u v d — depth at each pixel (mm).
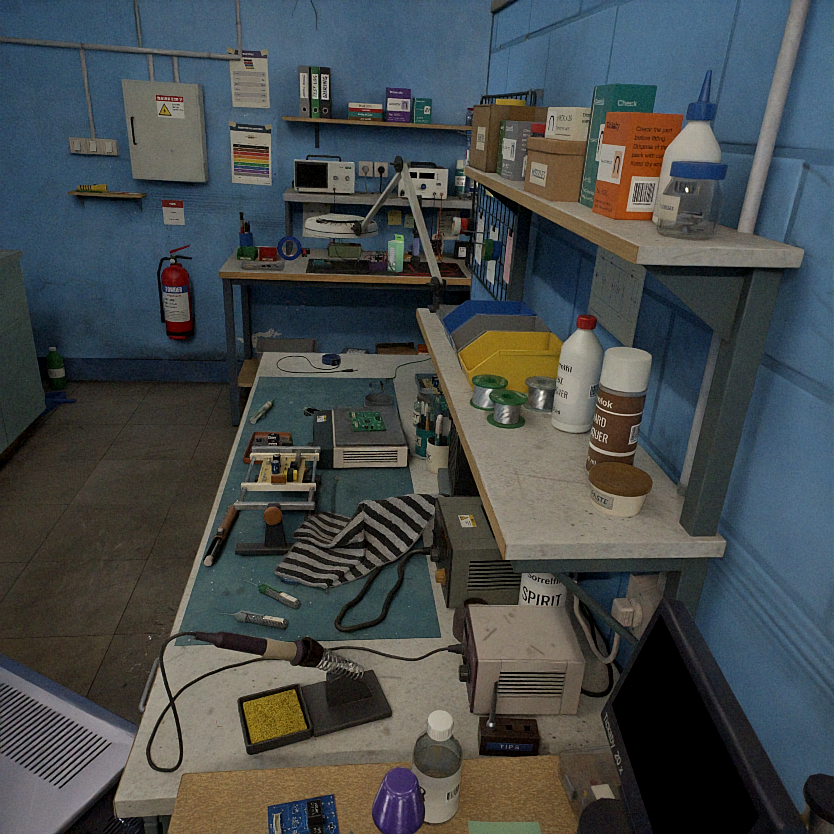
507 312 1455
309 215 3936
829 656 642
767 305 685
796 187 692
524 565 780
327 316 4175
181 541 2703
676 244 650
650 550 776
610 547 769
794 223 694
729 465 753
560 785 798
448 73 3723
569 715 995
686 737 420
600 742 955
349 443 1608
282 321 4161
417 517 1313
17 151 3678
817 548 658
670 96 957
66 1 3444
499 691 967
